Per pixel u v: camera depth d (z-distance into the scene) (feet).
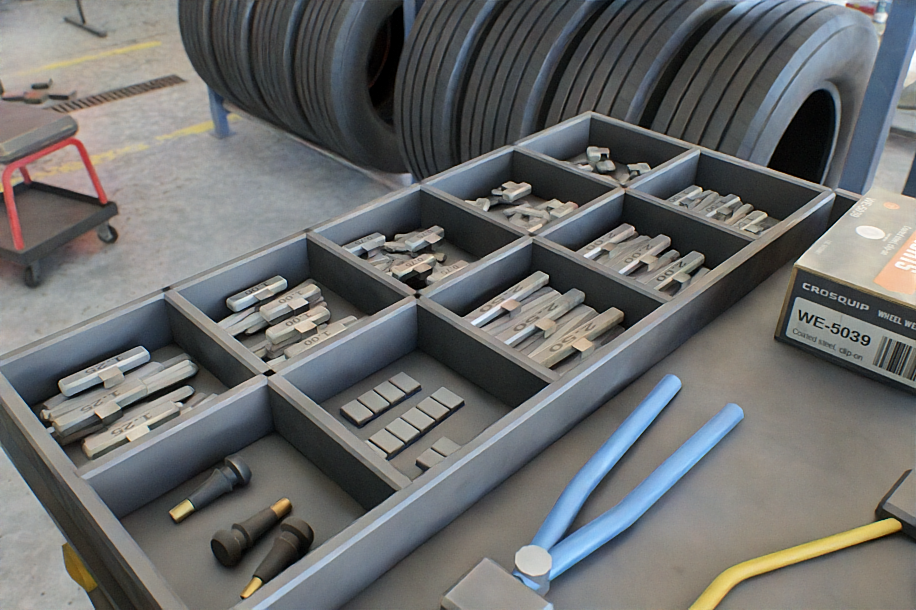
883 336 1.638
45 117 7.112
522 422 1.410
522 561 1.241
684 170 2.350
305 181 9.161
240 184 9.102
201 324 1.649
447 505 1.342
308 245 1.968
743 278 1.898
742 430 1.567
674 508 1.405
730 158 2.323
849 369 1.723
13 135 6.771
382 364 1.720
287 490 1.443
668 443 1.538
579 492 1.378
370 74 9.589
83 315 6.954
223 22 8.370
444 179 2.234
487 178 2.367
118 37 14.008
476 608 1.178
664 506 1.409
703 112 4.880
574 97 5.461
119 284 7.366
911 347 1.608
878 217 1.868
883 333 1.635
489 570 1.235
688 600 1.251
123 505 1.375
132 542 1.189
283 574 1.139
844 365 1.725
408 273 1.945
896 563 1.307
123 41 13.805
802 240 2.093
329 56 7.283
